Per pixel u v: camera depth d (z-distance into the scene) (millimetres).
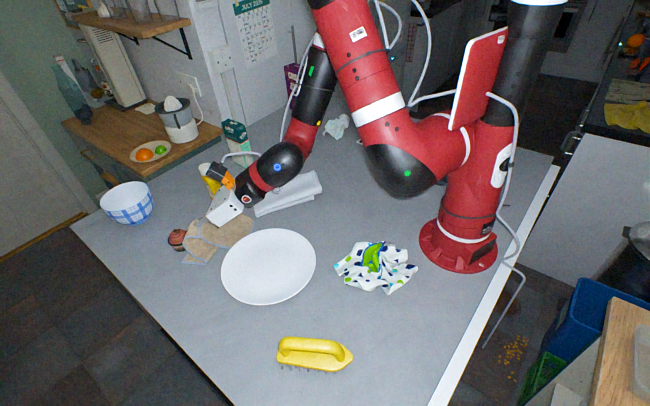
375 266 839
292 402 661
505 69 579
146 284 899
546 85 3671
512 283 1852
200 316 816
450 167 688
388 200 1088
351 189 1142
